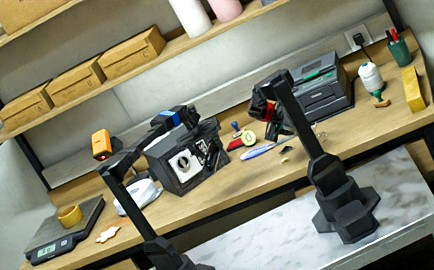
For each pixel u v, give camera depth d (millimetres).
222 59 3200
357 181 2478
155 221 2853
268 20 3108
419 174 2311
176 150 2907
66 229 3102
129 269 2894
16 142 3489
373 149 2595
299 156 2715
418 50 3026
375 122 2641
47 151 3484
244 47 3166
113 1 3165
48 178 3482
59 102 3147
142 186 3074
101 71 3124
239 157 2992
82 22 3219
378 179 2417
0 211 3651
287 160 2731
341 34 3038
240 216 3477
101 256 2875
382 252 2128
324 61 2965
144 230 2350
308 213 2457
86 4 3185
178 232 2827
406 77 2702
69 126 3419
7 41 2988
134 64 3035
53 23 3238
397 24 3005
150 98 3312
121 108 3349
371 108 2763
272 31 3124
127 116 3352
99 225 3106
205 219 2790
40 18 2934
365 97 2881
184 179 2925
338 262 2135
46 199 3586
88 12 3198
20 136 3438
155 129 2431
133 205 2320
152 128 2447
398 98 2719
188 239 3562
